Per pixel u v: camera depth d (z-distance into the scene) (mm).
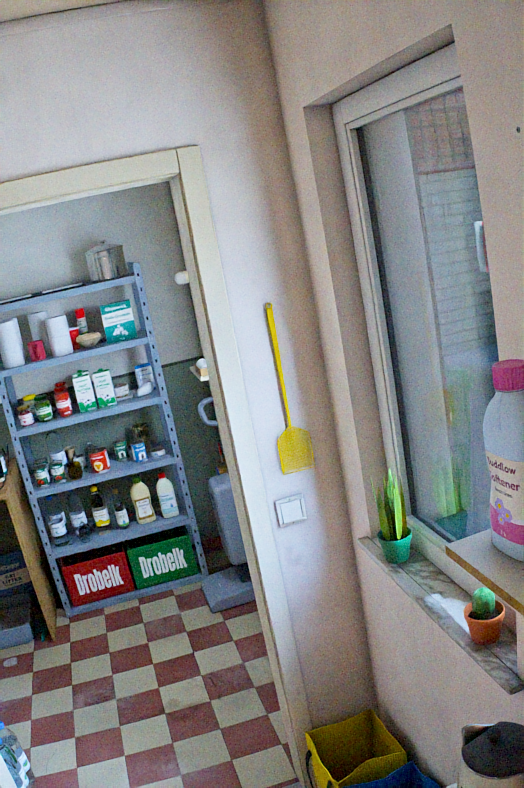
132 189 3728
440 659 1579
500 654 1288
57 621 3688
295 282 1847
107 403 3625
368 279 1668
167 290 3891
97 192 1728
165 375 3980
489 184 975
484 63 899
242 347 1841
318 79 1468
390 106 1348
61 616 3738
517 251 952
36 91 1570
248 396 1871
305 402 1920
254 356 1854
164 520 3829
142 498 3793
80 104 1606
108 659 3260
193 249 1753
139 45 1616
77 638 3488
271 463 1926
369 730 2134
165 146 1685
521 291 968
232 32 1671
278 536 1976
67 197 1676
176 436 3695
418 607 1648
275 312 1847
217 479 3572
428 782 1778
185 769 2441
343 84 1370
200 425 4094
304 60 1514
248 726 2640
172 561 3862
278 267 1826
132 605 3752
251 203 1773
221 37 1666
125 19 1592
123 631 3498
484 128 947
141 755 2549
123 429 3970
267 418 1898
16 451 3470
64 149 1618
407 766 1836
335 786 1844
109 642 3411
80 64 1586
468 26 906
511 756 904
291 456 1939
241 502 1946
